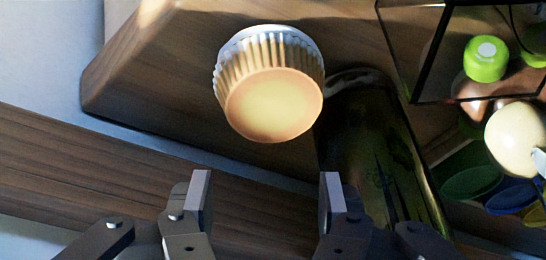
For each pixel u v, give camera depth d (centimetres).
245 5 39.8
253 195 44.8
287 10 40.7
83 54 48.5
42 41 46.4
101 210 35.9
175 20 39.8
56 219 38.1
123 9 46.8
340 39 43.6
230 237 41.3
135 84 43.8
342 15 41.8
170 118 47.3
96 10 52.0
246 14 40.4
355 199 24.3
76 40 48.8
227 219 41.9
